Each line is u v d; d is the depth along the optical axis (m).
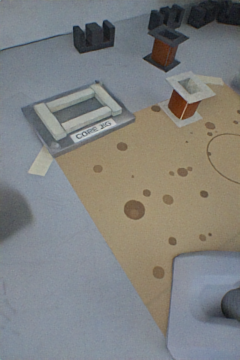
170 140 0.302
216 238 0.235
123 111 0.310
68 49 0.395
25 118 0.302
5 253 0.211
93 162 0.272
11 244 0.216
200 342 0.150
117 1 0.433
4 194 0.242
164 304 0.199
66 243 0.221
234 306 0.157
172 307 0.190
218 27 0.485
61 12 0.390
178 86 0.296
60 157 0.272
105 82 0.356
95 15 0.428
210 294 0.174
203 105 0.345
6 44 0.377
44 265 0.209
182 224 0.240
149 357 0.180
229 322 0.145
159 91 0.355
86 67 0.372
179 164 0.282
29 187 0.249
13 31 0.369
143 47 0.419
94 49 0.397
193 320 0.163
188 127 0.317
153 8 0.490
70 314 0.190
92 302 0.196
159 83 0.366
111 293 0.201
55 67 0.365
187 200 0.256
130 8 0.459
